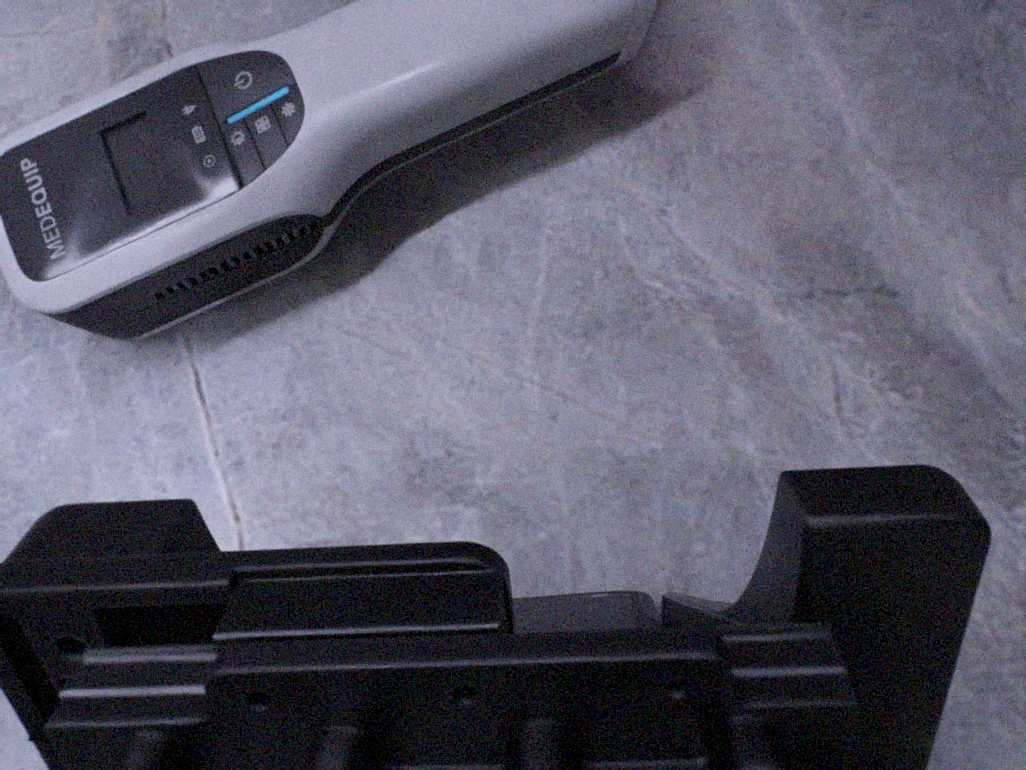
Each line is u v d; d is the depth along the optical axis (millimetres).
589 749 82
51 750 103
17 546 98
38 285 252
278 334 300
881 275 279
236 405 298
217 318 304
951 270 276
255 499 292
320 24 251
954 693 256
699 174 292
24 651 97
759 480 273
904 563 92
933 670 101
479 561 88
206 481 295
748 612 120
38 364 310
